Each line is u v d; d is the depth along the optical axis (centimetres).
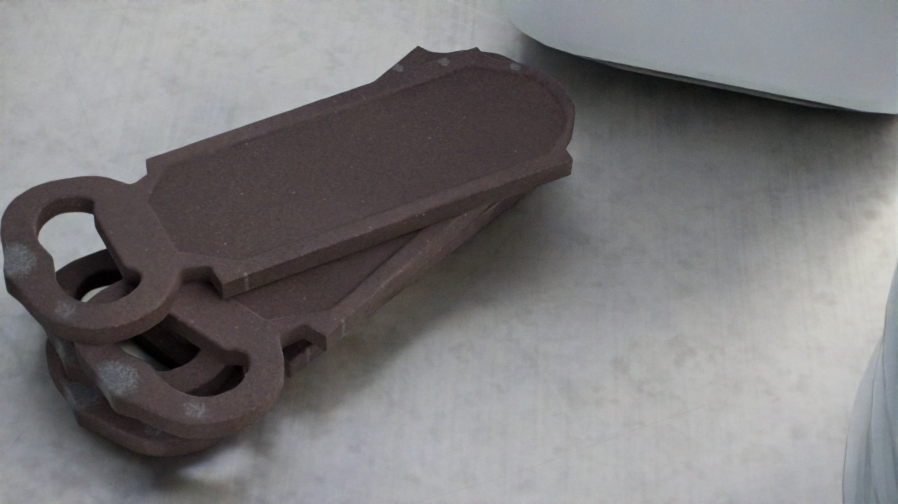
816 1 44.5
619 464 39.4
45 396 39.8
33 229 40.2
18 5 49.6
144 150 45.7
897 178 46.6
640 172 46.2
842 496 39.1
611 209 45.2
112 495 38.0
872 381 41.6
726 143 47.2
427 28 49.9
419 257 41.3
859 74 45.8
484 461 39.3
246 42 49.0
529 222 44.7
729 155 46.9
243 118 46.8
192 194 41.4
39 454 38.6
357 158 42.6
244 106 47.1
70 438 39.0
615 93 48.4
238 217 41.0
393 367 41.0
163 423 37.6
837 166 46.8
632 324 42.4
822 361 41.9
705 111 48.1
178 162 42.1
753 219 45.2
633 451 39.7
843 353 42.2
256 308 39.8
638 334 42.2
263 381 38.2
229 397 37.8
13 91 47.0
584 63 49.2
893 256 44.6
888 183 46.5
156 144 45.9
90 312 38.5
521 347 41.7
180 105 47.0
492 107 44.2
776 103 48.5
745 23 45.6
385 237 41.2
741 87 47.2
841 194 46.1
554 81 44.9
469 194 41.8
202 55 48.5
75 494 38.0
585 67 49.1
